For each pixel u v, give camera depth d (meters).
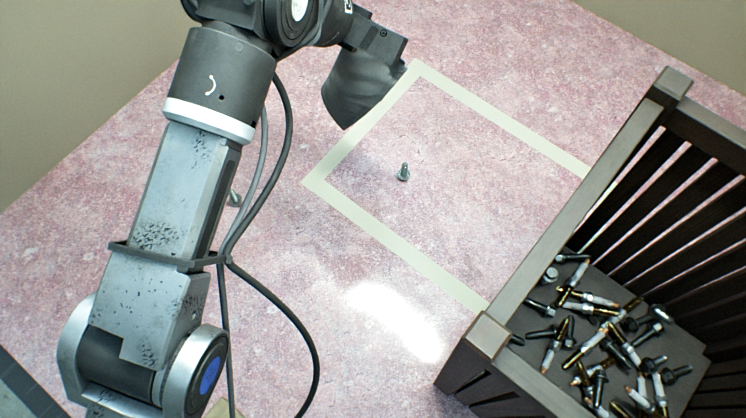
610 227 0.651
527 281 0.403
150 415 0.355
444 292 0.789
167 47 0.917
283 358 0.752
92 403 0.359
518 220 0.833
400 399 0.731
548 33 0.976
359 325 0.770
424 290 0.790
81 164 0.873
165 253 0.327
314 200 0.847
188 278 0.325
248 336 0.764
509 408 0.477
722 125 0.456
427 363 0.749
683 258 0.604
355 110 0.648
